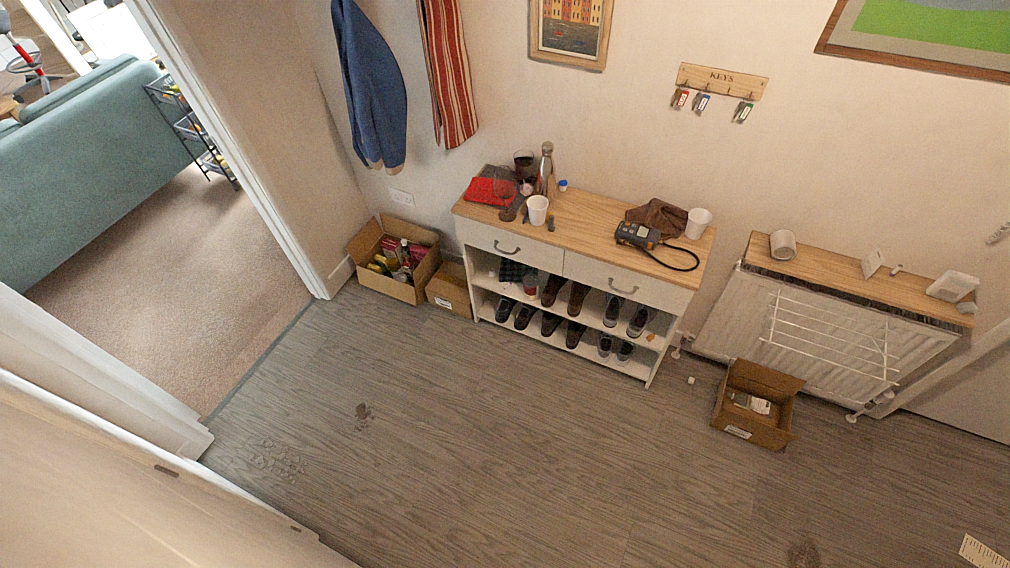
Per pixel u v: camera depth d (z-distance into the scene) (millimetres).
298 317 2575
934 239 1416
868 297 1494
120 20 4072
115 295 2726
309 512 1982
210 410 2276
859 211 1452
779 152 1424
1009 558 1779
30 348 1403
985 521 1855
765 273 1764
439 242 2518
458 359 2383
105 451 886
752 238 1646
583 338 2338
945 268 1469
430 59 1629
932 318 1551
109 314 2646
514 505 1964
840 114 1274
